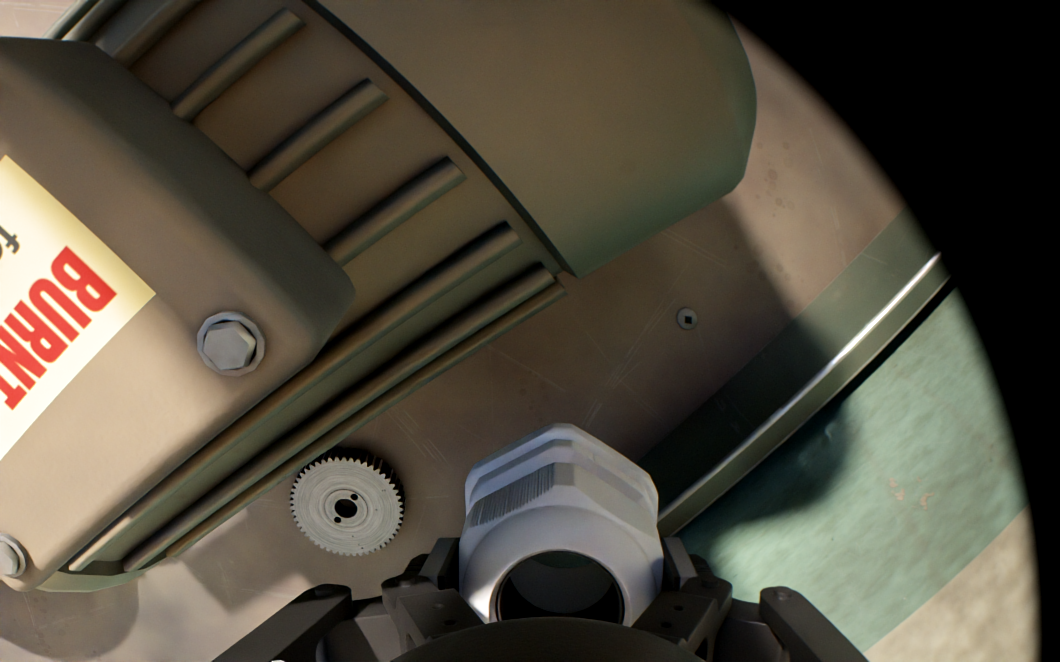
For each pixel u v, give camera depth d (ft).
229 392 0.342
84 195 0.289
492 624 0.266
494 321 0.531
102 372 0.352
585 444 0.627
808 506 0.614
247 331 0.314
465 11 0.255
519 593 0.671
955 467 0.403
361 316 0.465
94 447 0.384
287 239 0.353
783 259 0.633
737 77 0.253
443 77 0.293
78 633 1.464
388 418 0.994
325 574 1.202
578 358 0.847
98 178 0.282
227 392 0.342
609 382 0.852
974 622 0.339
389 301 0.447
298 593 1.243
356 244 0.390
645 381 0.831
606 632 0.240
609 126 0.300
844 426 0.595
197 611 1.334
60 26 0.383
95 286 0.319
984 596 0.334
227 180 0.337
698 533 0.793
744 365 0.751
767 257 0.643
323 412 0.568
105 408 0.366
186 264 0.303
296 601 0.561
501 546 0.564
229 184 0.336
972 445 0.382
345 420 0.631
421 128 0.332
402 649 0.508
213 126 0.354
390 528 1.072
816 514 0.597
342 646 0.563
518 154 0.328
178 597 1.325
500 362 0.889
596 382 0.859
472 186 0.363
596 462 0.607
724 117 0.274
